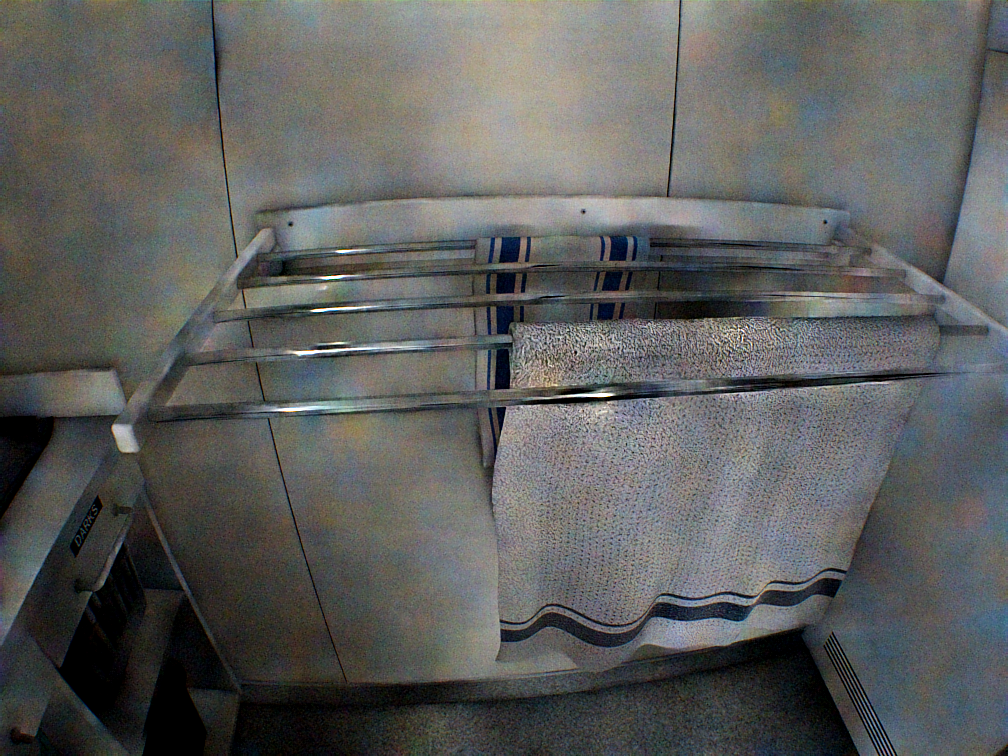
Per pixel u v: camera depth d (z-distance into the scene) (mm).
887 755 981
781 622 708
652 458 517
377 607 1159
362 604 1150
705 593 657
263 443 932
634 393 417
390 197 764
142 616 919
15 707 464
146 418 380
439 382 913
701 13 674
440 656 1266
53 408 815
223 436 916
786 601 685
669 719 1324
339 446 951
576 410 513
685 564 633
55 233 706
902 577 1024
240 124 684
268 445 935
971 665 792
